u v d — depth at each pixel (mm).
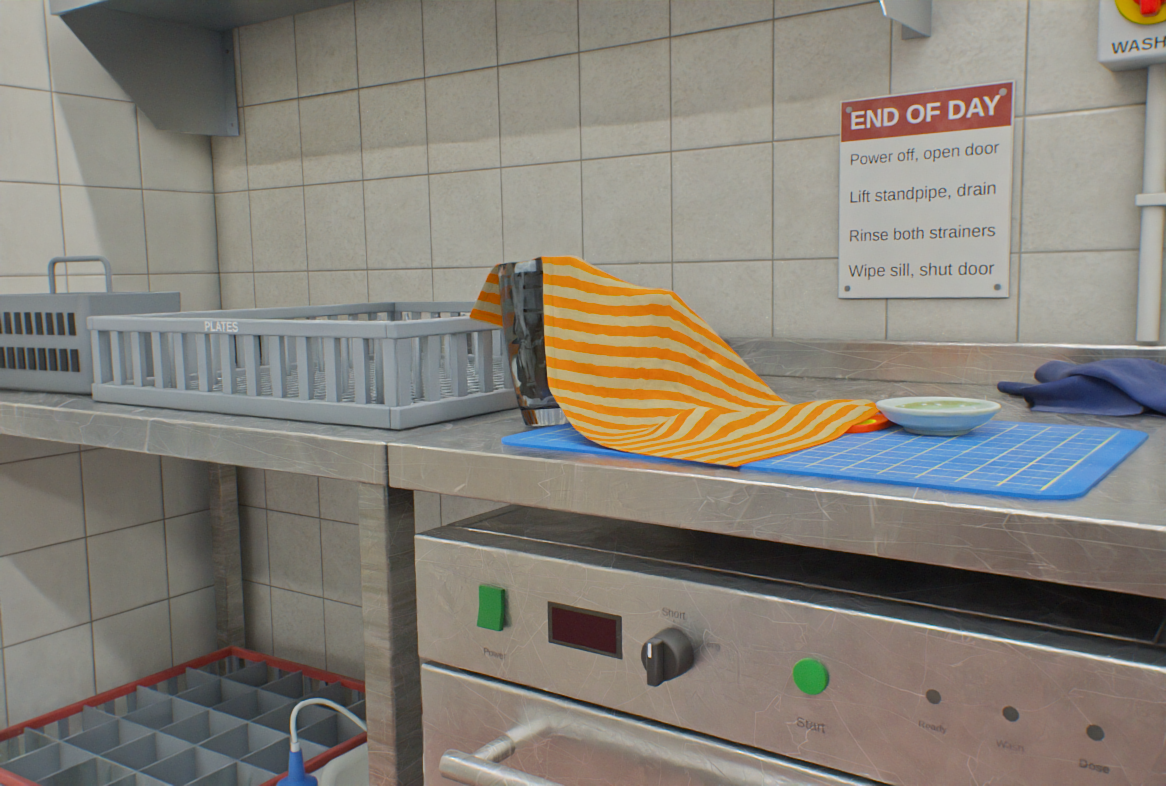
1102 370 997
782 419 929
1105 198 1161
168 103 1897
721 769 768
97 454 1880
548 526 940
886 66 1281
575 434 920
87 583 1878
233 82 1972
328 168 1858
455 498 1763
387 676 974
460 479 875
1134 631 652
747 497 723
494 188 1648
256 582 2094
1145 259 1124
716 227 1433
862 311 1328
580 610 827
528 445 875
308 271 1916
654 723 804
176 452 1101
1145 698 602
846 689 705
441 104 1693
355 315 1589
